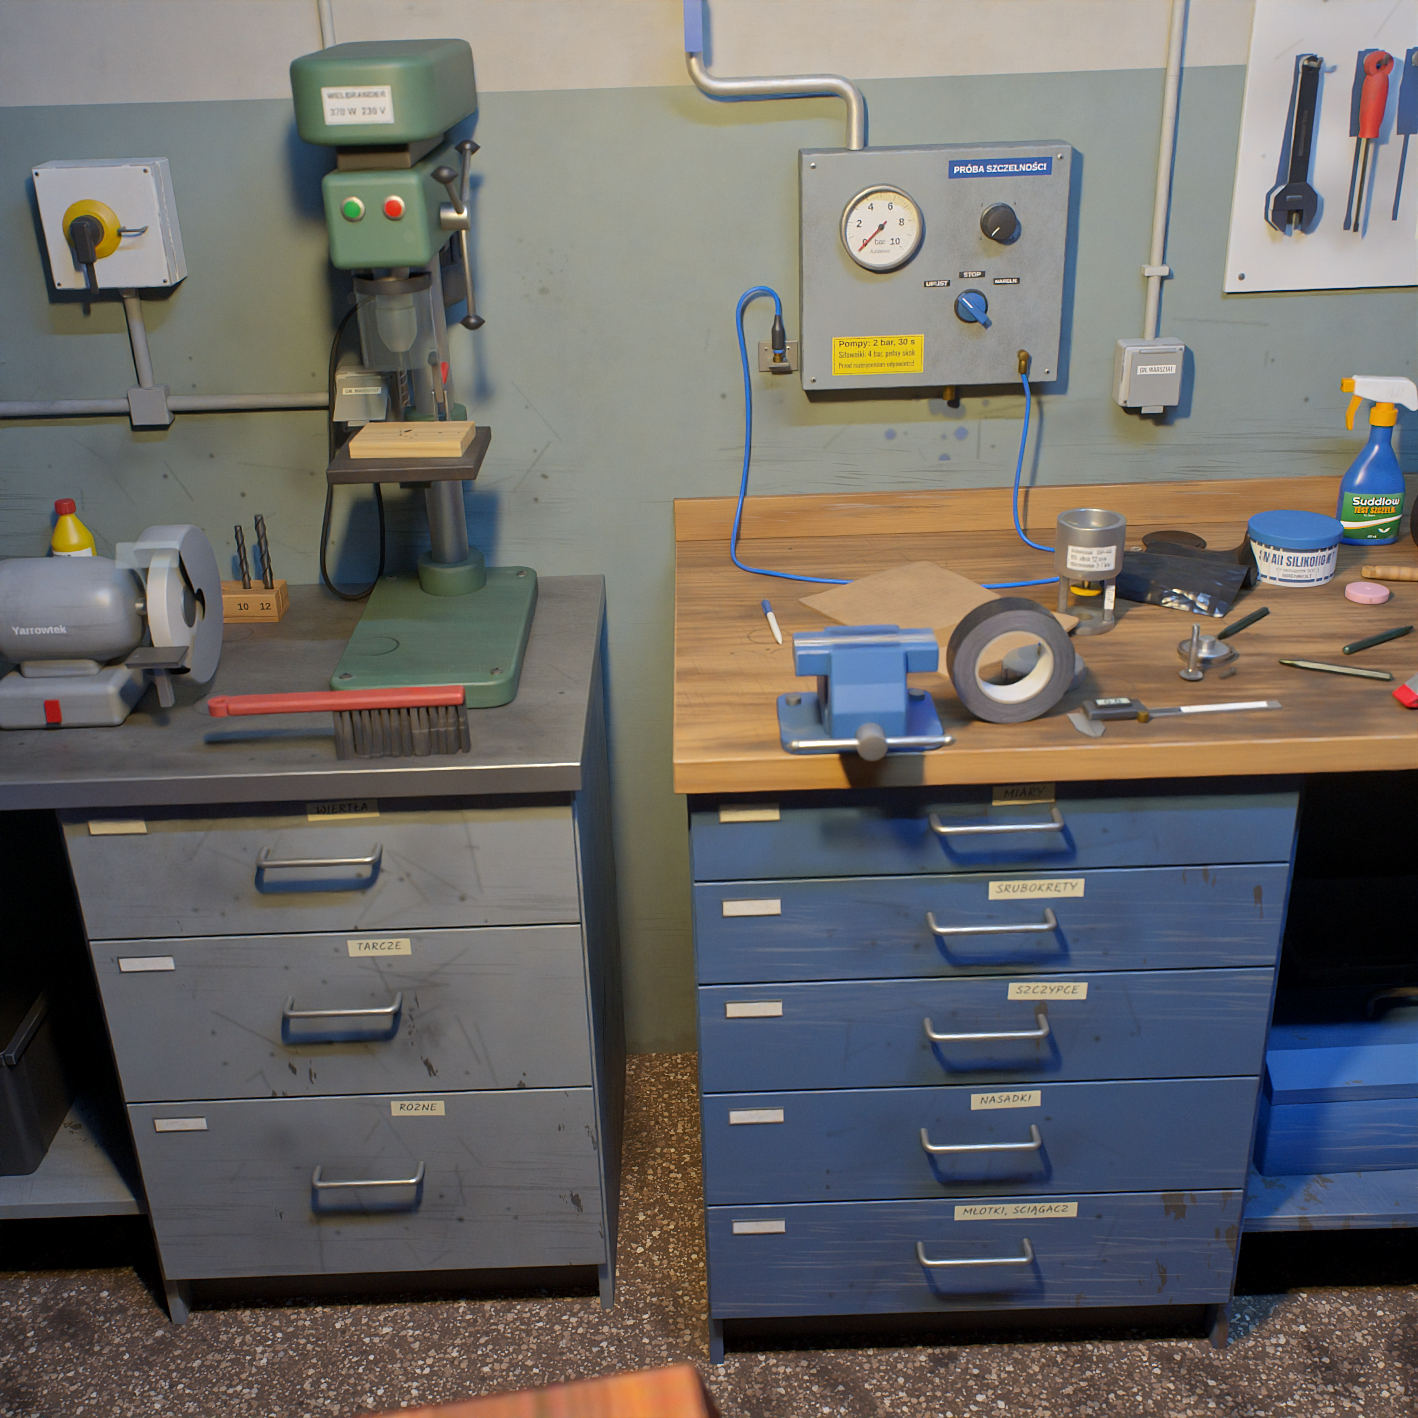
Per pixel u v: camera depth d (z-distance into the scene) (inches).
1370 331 86.07
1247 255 83.79
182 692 78.15
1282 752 65.80
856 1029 72.61
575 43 79.49
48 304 84.54
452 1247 82.89
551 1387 44.56
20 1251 91.21
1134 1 79.05
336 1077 78.21
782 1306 79.64
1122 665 72.77
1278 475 89.39
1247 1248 88.44
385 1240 82.62
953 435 88.16
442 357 80.62
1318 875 100.45
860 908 69.88
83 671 74.61
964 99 80.84
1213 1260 78.71
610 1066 89.36
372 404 83.05
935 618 78.05
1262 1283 86.14
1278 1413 78.64
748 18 79.12
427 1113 79.18
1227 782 67.48
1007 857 68.89
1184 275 84.68
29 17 78.71
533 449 88.18
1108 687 70.69
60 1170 85.77
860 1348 82.96
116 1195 83.88
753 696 71.00
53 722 74.40
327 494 84.67
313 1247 82.75
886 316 82.98
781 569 85.33
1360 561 83.66
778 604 80.82
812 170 79.88
